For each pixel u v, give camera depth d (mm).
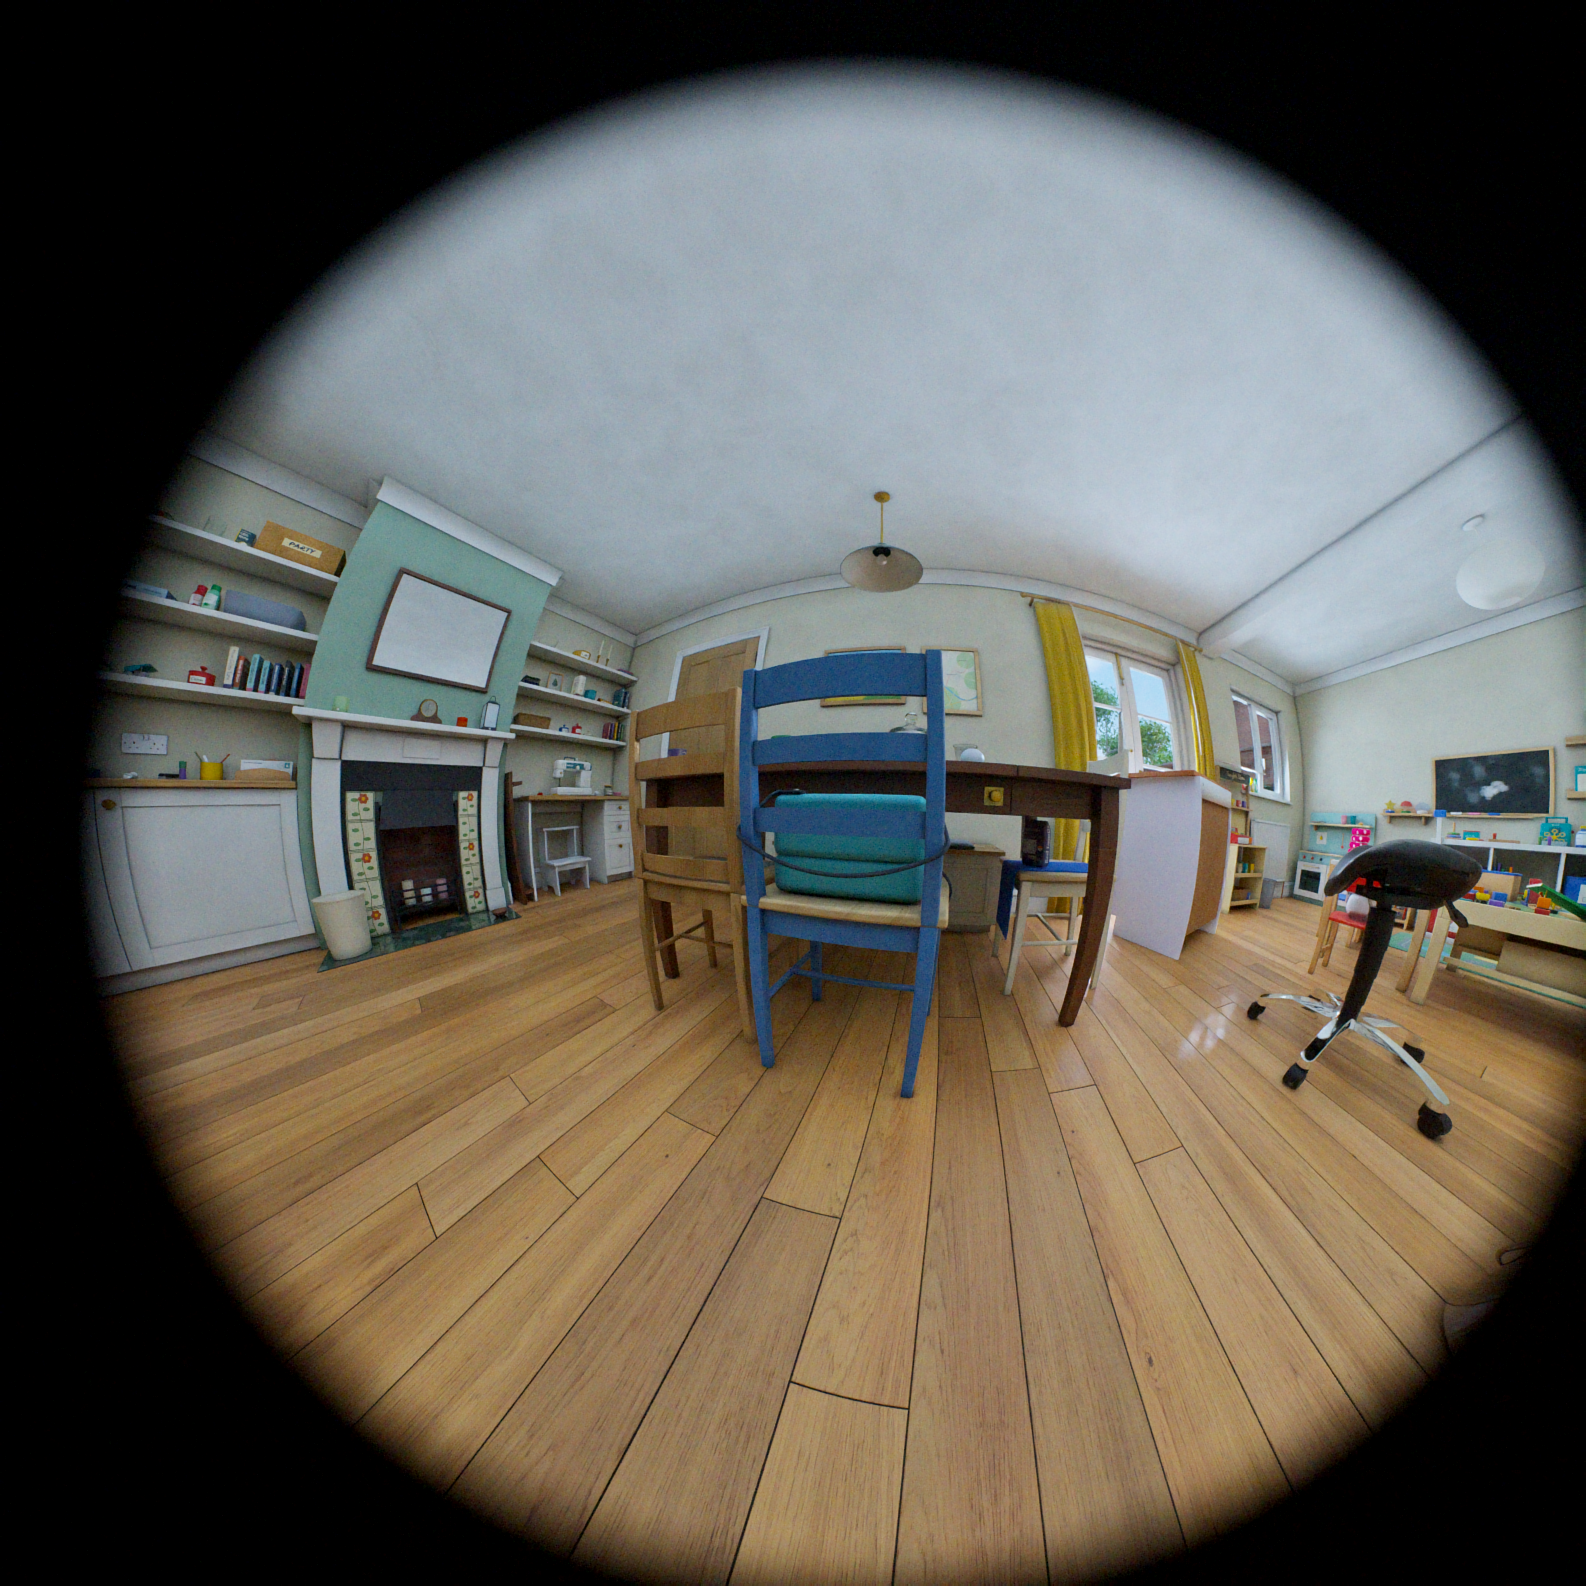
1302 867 1094
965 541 1436
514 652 971
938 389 349
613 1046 559
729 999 962
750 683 564
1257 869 1275
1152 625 1539
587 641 1818
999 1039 775
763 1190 289
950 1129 462
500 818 1146
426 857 648
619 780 2550
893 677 504
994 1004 977
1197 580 854
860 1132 467
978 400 368
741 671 2241
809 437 635
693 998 921
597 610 1673
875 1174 352
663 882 778
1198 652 1447
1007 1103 512
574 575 1120
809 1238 203
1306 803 1124
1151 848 1239
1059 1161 304
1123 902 1419
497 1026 376
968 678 1934
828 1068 683
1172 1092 342
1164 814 1148
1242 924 1092
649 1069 530
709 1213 211
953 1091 585
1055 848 1849
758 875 641
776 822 603
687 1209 204
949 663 1948
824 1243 196
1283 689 1107
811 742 553
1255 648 1018
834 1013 954
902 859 625
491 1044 310
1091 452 441
